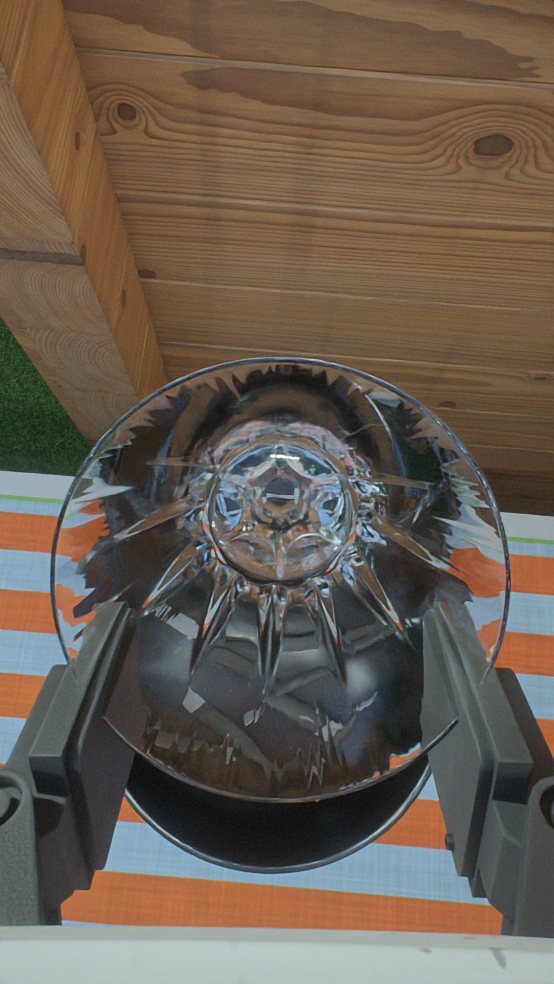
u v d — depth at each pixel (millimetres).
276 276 565
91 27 362
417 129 408
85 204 416
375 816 325
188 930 65
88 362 555
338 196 468
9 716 499
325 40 358
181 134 427
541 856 84
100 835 109
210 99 399
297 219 494
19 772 96
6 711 500
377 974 59
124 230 518
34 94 323
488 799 99
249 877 469
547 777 94
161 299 614
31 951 61
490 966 60
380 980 59
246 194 474
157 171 459
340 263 541
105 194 458
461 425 838
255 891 466
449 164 433
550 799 93
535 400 753
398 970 59
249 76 382
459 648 115
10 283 450
